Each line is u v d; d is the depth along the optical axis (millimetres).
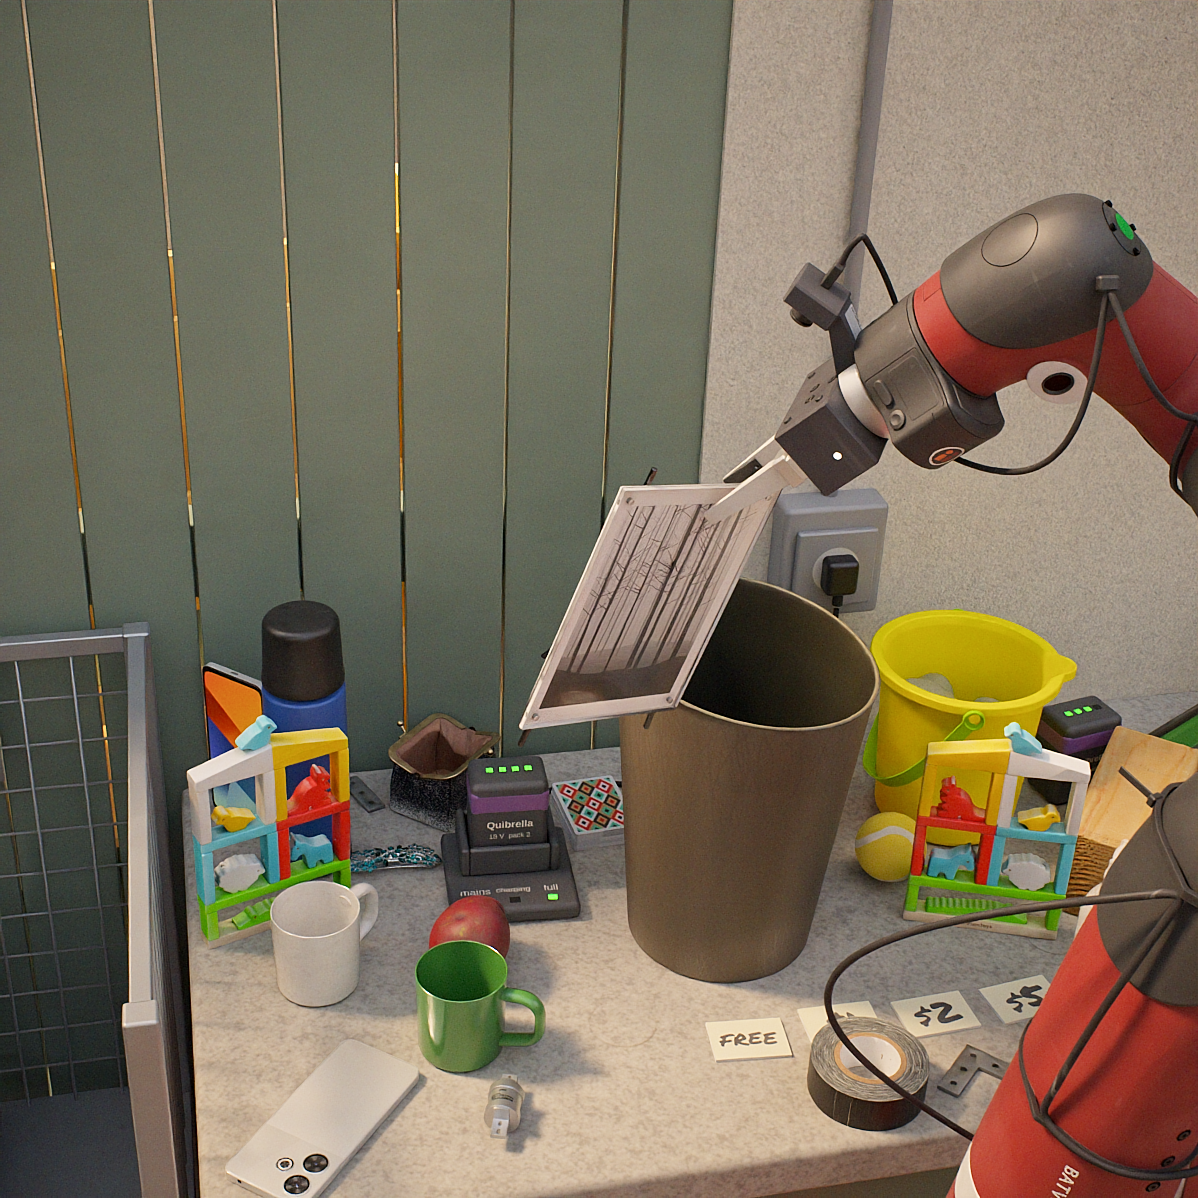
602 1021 1543
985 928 1665
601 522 1813
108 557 1695
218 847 1558
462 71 1546
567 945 1628
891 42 1610
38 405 1605
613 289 1682
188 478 2828
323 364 1650
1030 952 1642
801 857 1509
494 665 1842
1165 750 1781
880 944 932
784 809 1463
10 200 1515
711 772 1456
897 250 1710
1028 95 1664
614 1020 1545
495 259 1634
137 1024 1236
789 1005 1569
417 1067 1487
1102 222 1056
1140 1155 899
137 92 1499
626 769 1560
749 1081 1487
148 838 1422
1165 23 1659
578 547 1802
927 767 1597
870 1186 1504
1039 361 1099
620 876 1719
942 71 1634
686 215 1654
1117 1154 901
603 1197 1392
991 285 1077
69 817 1818
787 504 1788
